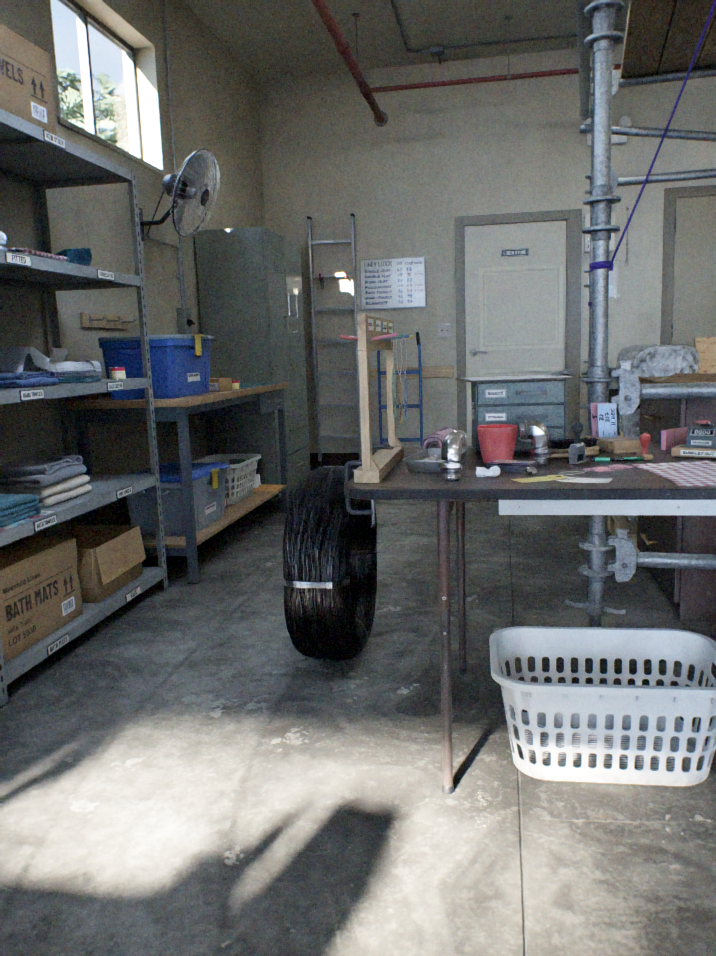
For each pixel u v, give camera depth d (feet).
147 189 14.445
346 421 22.146
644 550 11.472
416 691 7.809
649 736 5.875
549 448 6.467
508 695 6.058
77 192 12.057
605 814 5.659
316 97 20.805
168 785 6.246
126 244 13.627
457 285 20.935
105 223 12.907
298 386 18.860
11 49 8.079
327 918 4.715
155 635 9.645
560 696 5.872
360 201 21.056
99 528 11.210
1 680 7.750
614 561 8.521
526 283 20.667
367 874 5.100
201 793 6.116
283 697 7.778
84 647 9.322
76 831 5.675
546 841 5.374
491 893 4.881
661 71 14.513
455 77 20.107
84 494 9.827
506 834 5.468
